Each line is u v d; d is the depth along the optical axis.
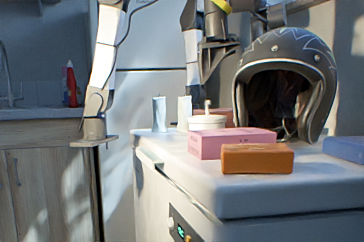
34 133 2.110
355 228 0.688
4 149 2.116
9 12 2.419
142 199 1.391
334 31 1.371
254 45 0.961
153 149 1.098
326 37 1.415
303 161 0.797
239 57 2.144
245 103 1.026
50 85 2.578
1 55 2.240
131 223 2.309
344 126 1.364
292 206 0.653
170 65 2.065
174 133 1.362
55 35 2.502
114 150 2.156
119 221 2.292
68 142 2.155
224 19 1.013
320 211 0.688
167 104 2.126
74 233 2.327
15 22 2.441
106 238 2.313
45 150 2.148
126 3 1.075
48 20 2.469
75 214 2.291
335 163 0.767
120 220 2.291
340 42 1.346
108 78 1.094
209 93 2.657
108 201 2.243
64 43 2.525
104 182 2.204
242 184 0.635
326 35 1.414
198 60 1.081
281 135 1.133
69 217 2.291
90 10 1.920
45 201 2.237
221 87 2.437
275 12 1.403
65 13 2.472
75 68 2.583
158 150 1.042
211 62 1.033
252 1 0.989
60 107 2.258
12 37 2.465
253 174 0.696
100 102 1.117
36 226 2.274
